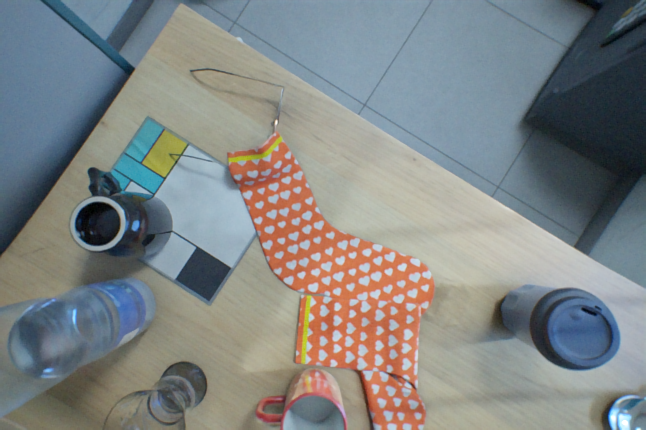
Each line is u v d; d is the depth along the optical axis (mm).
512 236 589
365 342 573
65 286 582
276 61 1526
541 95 1406
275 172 569
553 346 457
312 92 601
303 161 595
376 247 584
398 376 564
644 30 1054
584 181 1503
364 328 575
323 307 578
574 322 461
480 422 573
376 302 574
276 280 584
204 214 588
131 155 593
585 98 1206
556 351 457
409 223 590
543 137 1512
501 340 580
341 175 594
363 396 574
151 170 591
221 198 589
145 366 576
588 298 468
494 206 592
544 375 578
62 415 552
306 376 541
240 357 577
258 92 601
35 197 604
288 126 598
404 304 568
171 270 583
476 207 592
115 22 1439
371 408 560
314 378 530
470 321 582
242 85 601
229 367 576
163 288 582
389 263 582
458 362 578
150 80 601
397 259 583
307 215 586
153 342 578
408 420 569
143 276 583
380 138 597
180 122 597
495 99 1520
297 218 586
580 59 1289
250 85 601
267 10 1537
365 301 576
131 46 1526
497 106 1519
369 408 563
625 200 1414
